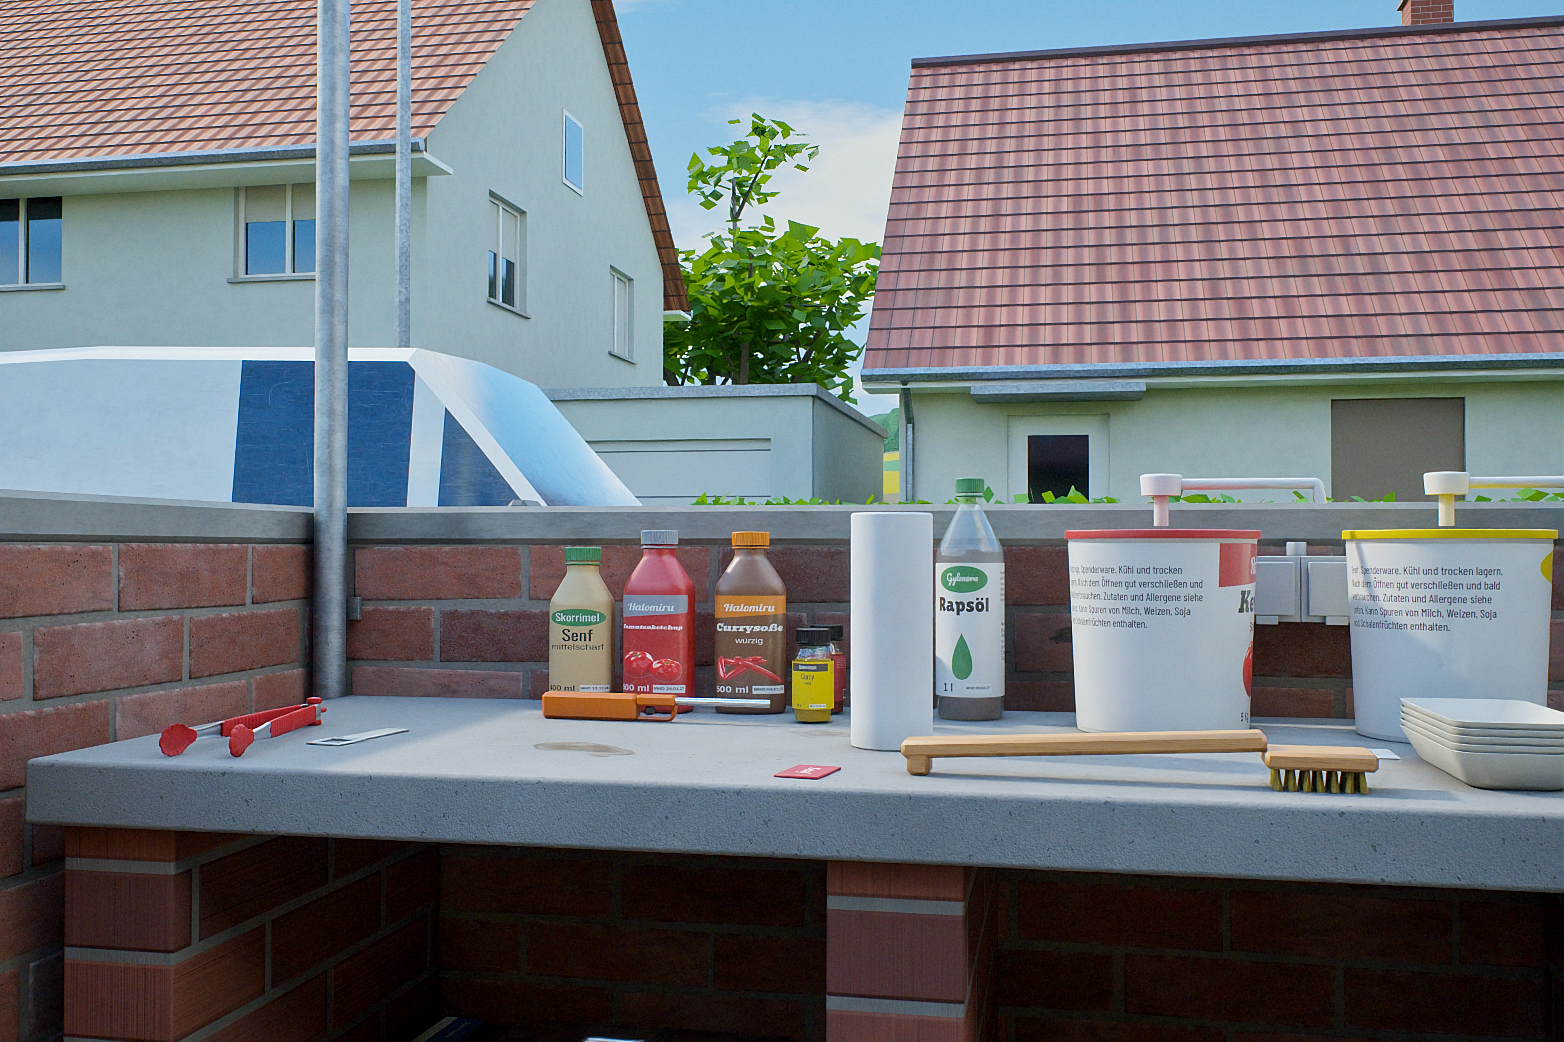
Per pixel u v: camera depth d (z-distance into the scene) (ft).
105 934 4.321
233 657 5.592
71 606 4.679
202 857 4.423
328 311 6.077
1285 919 5.428
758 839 3.827
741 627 5.469
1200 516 5.499
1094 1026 5.563
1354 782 3.807
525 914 6.041
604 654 5.609
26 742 4.477
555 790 3.942
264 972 4.763
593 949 5.969
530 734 4.874
